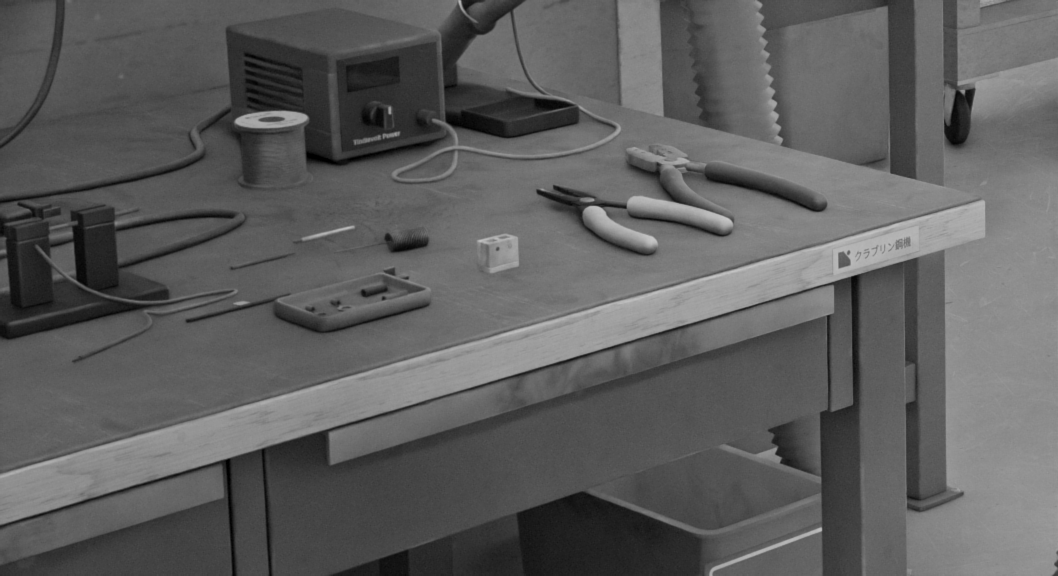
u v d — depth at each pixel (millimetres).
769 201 2462
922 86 3935
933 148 3969
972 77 5775
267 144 2490
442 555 2993
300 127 2504
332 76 2544
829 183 2514
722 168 2508
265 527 2096
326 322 2139
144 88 2793
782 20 3821
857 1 3908
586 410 2280
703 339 2305
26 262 2153
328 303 2194
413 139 2611
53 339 2133
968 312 4868
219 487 2023
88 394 2023
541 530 3061
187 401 2009
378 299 2202
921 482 4060
